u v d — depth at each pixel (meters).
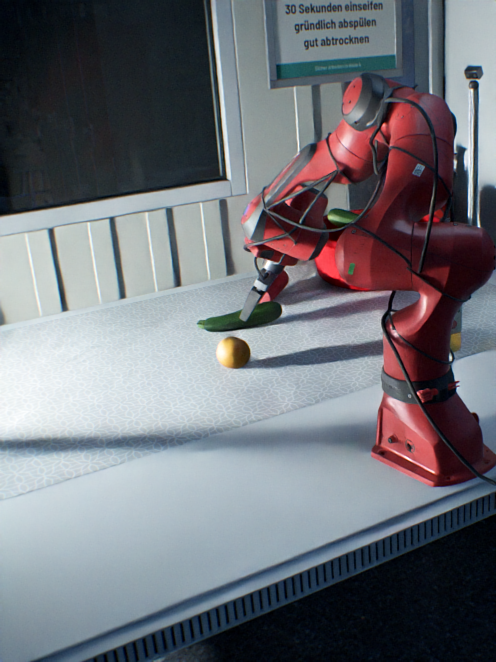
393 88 1.456
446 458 1.353
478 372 1.737
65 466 1.439
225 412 1.608
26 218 2.204
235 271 2.584
